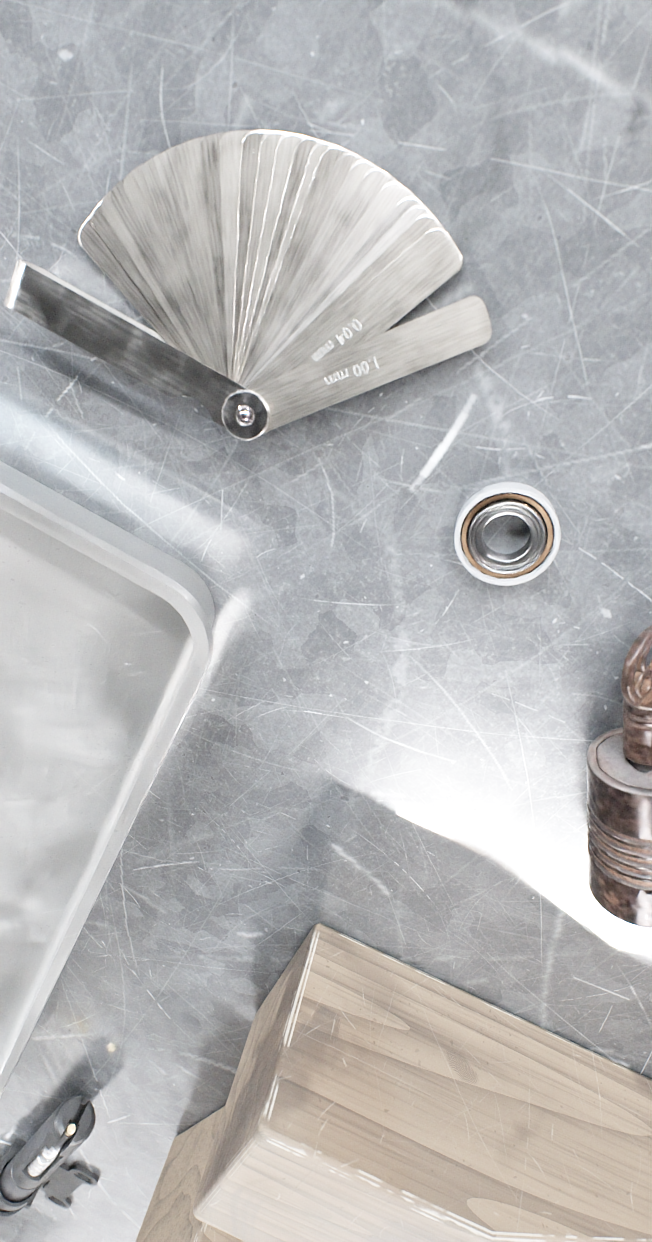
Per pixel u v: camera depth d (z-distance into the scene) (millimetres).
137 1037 381
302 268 180
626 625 210
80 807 301
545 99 157
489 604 217
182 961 339
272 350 187
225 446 212
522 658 223
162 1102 408
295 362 187
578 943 275
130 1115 425
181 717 220
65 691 272
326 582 226
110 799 295
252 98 169
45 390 217
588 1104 279
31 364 214
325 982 278
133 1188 474
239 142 173
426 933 291
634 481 191
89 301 186
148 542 234
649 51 149
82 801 299
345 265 178
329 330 184
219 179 177
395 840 271
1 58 177
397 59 160
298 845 284
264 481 215
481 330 179
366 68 162
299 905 301
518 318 179
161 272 189
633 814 200
